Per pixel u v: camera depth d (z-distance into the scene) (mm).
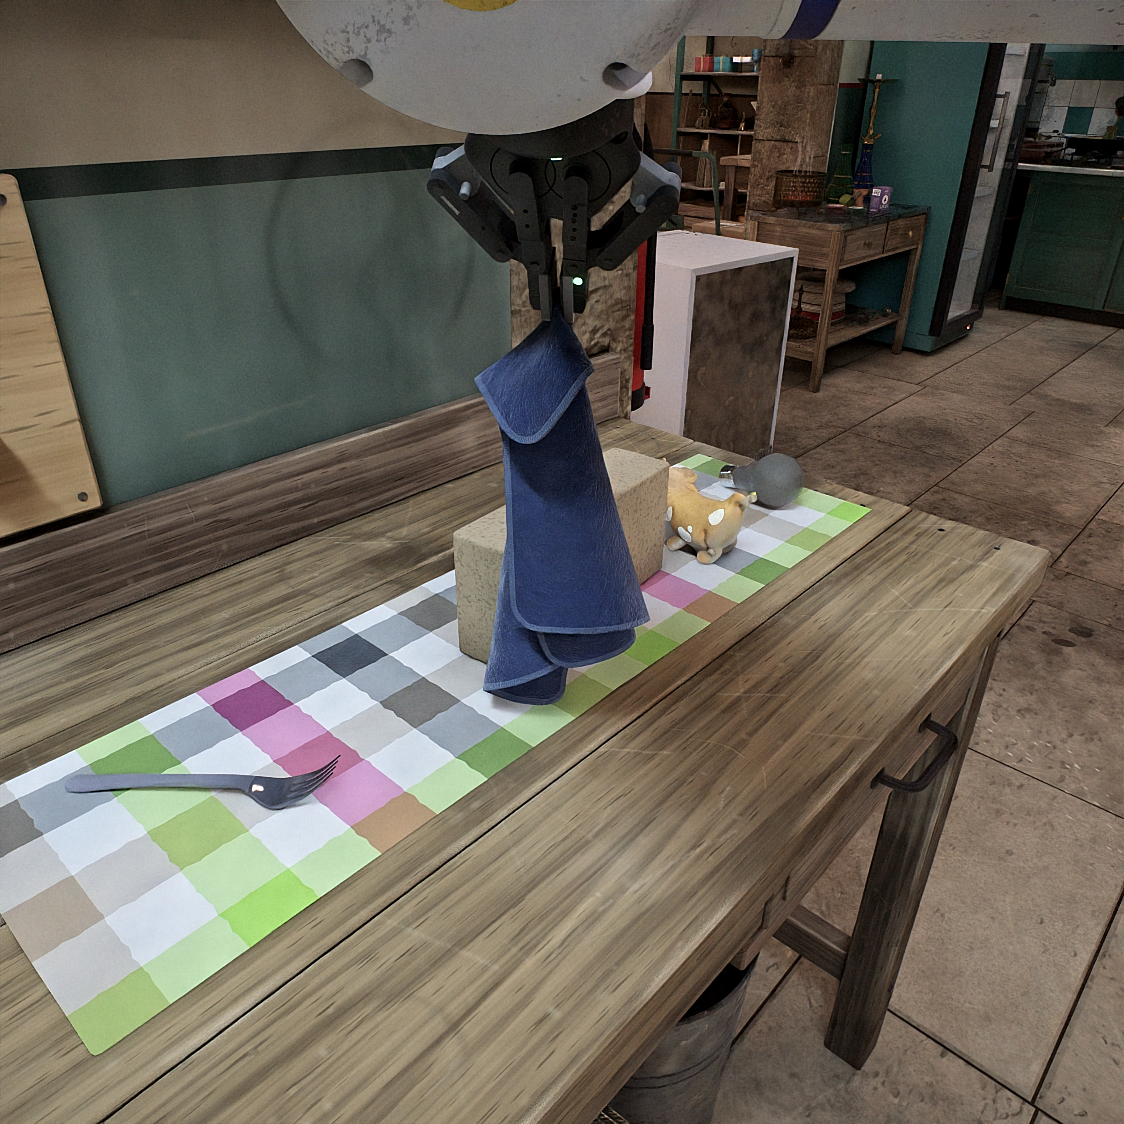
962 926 1521
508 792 594
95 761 614
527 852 548
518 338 1077
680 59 6653
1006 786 1824
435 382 999
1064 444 3551
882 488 3145
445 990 465
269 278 808
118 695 680
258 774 605
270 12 729
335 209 834
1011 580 854
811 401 3982
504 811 579
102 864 534
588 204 429
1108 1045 1333
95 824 562
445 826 566
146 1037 440
